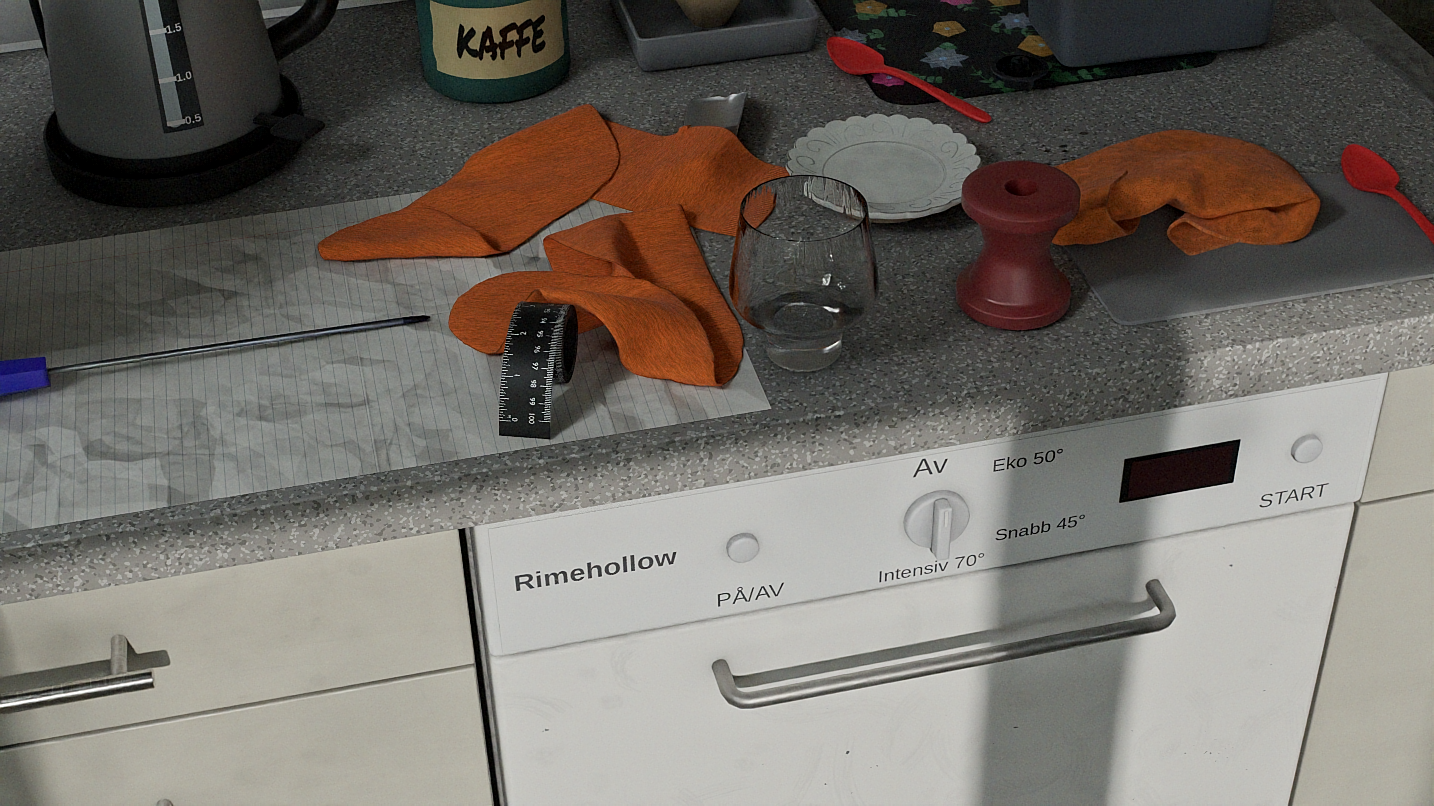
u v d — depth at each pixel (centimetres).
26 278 130.6
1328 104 145.5
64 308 127.8
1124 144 139.6
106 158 136.6
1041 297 123.3
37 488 113.4
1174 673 142.6
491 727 137.9
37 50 156.6
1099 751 145.7
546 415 115.6
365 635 124.4
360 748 129.9
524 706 129.5
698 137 139.1
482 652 133.7
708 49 150.8
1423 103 145.4
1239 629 141.5
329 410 118.6
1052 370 120.4
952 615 133.8
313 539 114.0
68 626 118.6
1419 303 125.2
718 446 116.9
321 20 144.5
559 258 130.6
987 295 123.7
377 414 118.2
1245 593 139.4
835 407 117.9
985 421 120.6
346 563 120.7
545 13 145.4
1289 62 150.7
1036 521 129.9
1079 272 128.6
